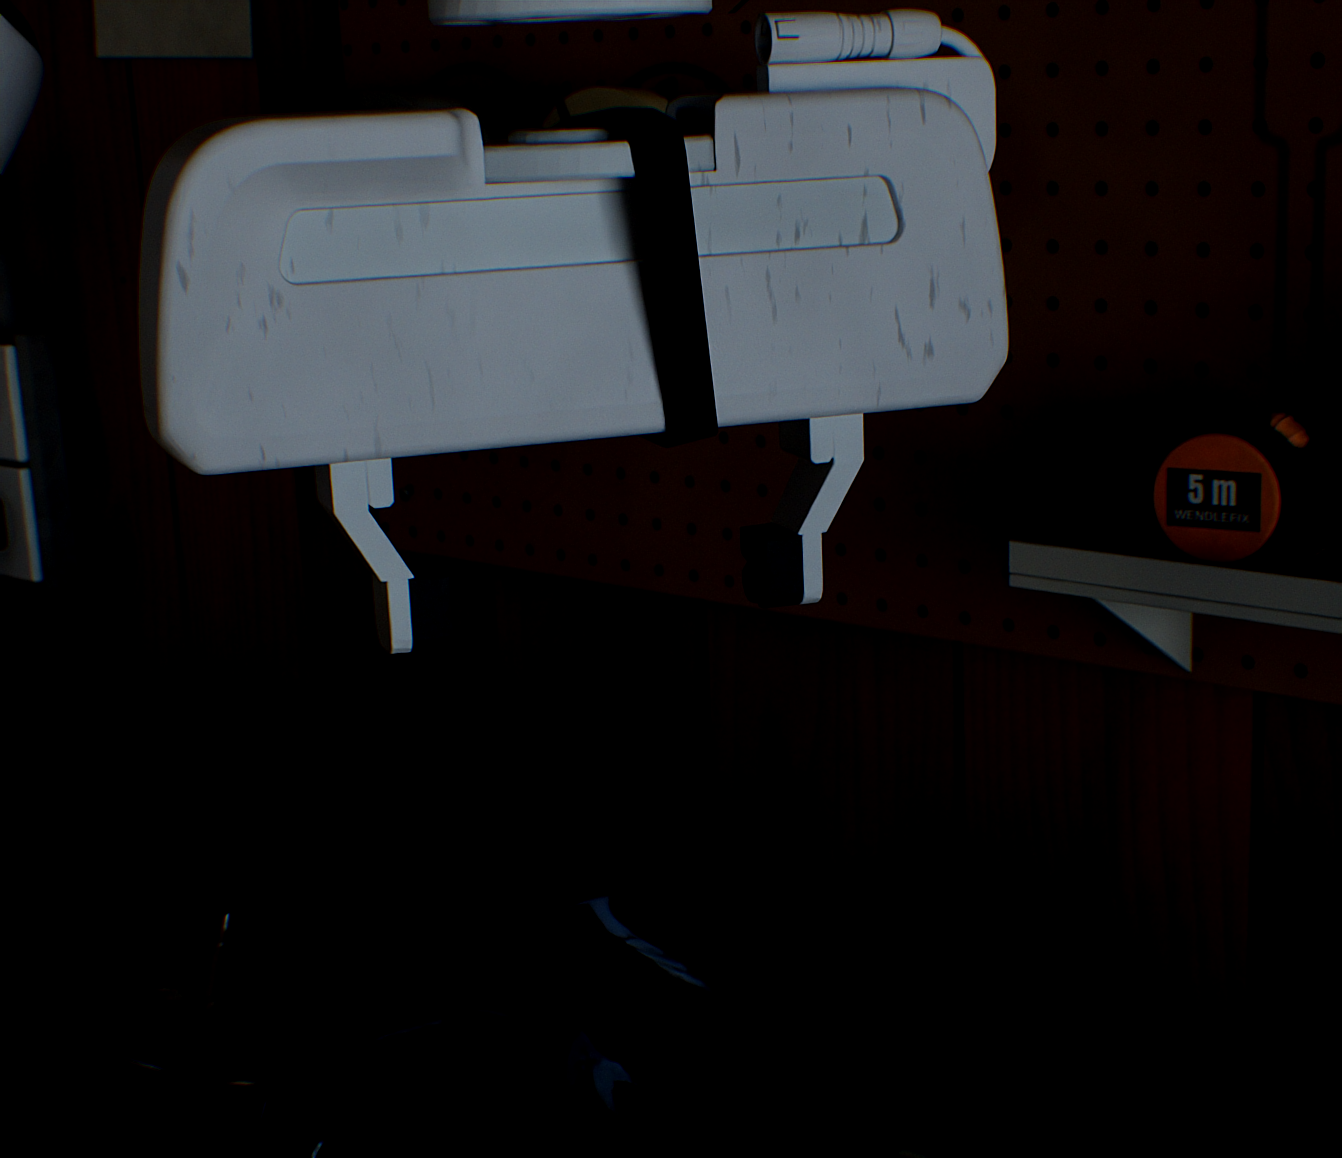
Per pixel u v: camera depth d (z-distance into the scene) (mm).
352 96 1191
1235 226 955
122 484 1613
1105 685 1083
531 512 1290
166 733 1646
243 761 1587
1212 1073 1091
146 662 1643
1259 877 1049
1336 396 941
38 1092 1192
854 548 1135
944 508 1091
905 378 533
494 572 1364
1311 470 909
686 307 504
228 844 1623
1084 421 1027
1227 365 972
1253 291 956
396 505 1370
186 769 1639
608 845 1349
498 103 1235
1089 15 980
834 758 1211
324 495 512
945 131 522
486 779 1412
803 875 1245
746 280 515
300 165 468
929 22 529
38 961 1737
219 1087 1130
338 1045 885
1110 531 1031
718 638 1249
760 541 544
